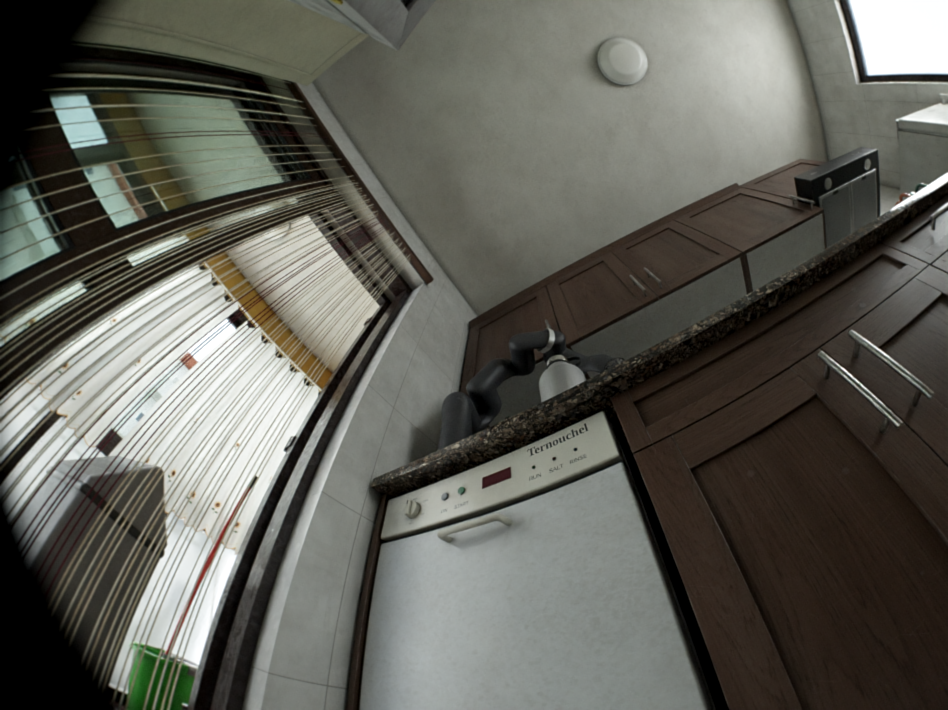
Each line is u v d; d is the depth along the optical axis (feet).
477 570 1.494
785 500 1.070
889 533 0.713
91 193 0.730
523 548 1.502
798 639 0.653
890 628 0.485
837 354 1.365
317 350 6.968
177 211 1.528
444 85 4.537
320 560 1.521
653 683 0.764
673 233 5.251
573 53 4.515
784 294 1.820
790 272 1.817
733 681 0.640
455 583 1.473
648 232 5.698
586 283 5.344
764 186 4.981
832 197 3.699
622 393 2.005
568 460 1.816
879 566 0.660
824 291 1.700
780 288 1.789
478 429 3.322
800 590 0.780
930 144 2.333
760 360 1.665
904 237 1.552
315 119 3.485
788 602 0.773
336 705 0.903
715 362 1.837
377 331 4.029
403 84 4.370
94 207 0.769
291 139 3.410
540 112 5.097
